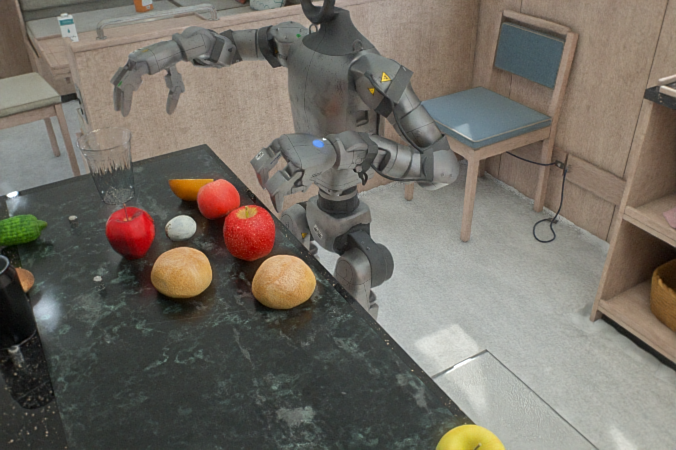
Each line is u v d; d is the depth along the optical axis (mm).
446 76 2859
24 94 2812
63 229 1053
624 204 1867
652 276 2206
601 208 2504
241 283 919
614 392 1873
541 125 2451
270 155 984
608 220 2490
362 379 755
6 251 1005
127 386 752
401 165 1056
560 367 1966
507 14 2580
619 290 2118
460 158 3172
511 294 2277
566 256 2468
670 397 1850
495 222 2689
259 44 1259
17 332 800
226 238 935
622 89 2253
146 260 972
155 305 880
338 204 1327
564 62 2381
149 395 739
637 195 1874
